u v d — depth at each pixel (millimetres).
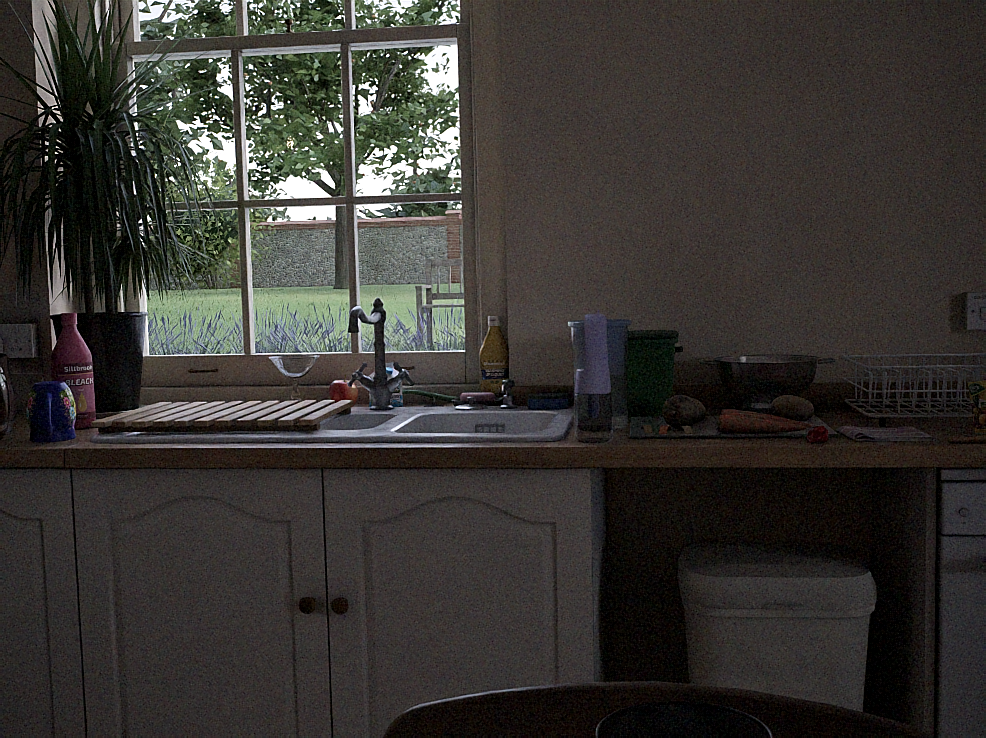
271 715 2335
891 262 2640
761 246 2677
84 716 2395
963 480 2122
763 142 2655
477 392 2843
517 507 2223
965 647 2130
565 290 2751
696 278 2705
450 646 2268
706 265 2699
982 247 2609
